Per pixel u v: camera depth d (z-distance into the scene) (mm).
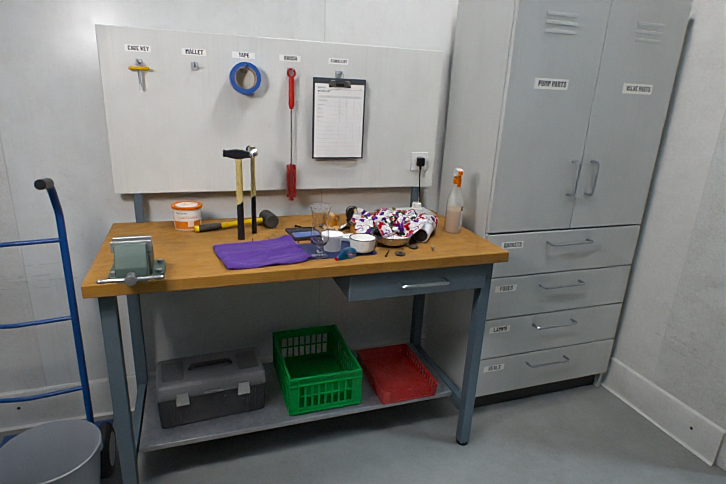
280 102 1941
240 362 1925
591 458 2038
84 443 1651
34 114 1748
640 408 2352
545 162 1961
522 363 2272
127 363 2145
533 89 1839
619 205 2168
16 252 1865
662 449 2111
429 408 2307
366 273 1604
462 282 1784
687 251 2100
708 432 2040
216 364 1908
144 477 1831
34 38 1680
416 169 2223
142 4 1754
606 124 2004
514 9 1737
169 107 1814
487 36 1896
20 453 1564
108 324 1423
